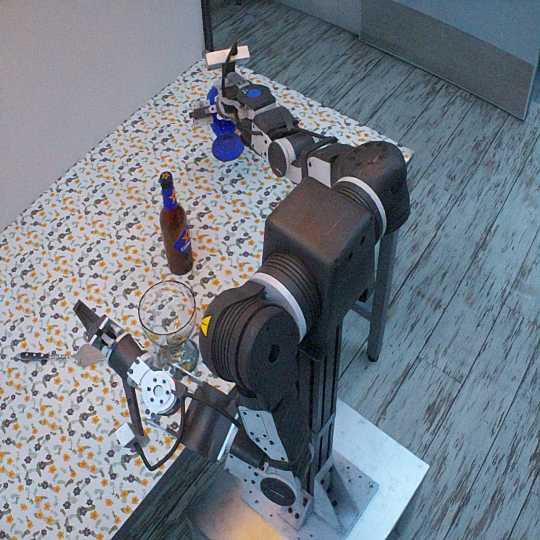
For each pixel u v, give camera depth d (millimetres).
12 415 1157
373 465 1420
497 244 2451
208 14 1782
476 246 2448
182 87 1775
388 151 900
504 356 2135
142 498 1058
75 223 1466
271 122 1117
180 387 903
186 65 1821
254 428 827
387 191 887
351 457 1436
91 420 1153
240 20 3530
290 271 788
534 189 2638
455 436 1964
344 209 815
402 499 1365
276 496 880
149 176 1553
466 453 1924
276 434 814
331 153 986
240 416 825
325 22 3490
